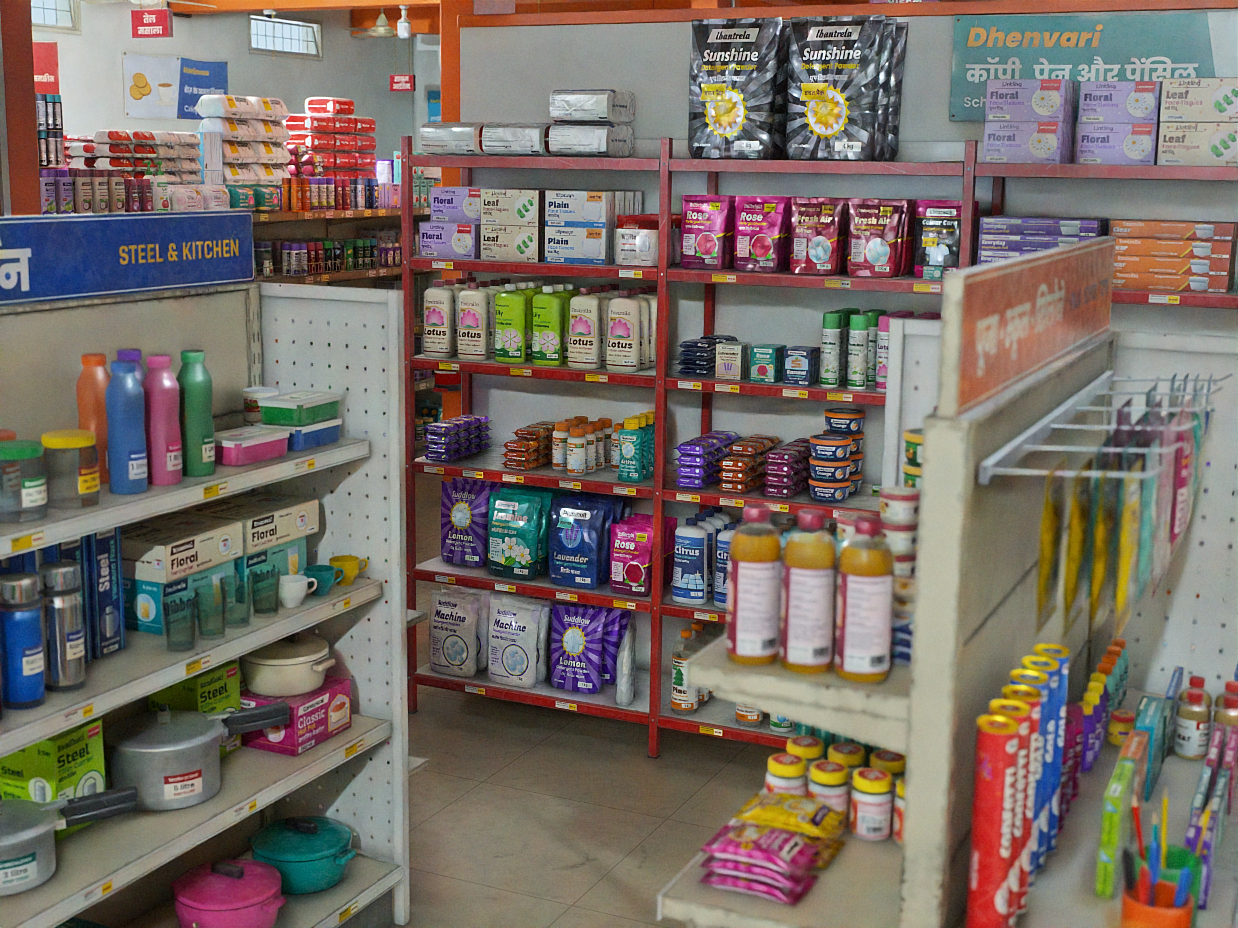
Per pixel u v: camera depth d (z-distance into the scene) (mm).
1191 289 4128
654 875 4163
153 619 3274
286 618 3409
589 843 4352
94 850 3050
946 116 4680
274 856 3641
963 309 1851
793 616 2021
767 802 2290
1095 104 4285
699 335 5117
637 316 4830
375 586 3704
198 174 8334
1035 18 4518
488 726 5239
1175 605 2992
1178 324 4492
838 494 4640
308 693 3604
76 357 3236
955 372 1861
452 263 5006
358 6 12414
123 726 3301
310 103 9539
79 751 3119
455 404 8601
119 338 3344
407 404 5161
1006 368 2109
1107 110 4274
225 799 3301
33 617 2807
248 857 3863
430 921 3893
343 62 15371
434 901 3999
